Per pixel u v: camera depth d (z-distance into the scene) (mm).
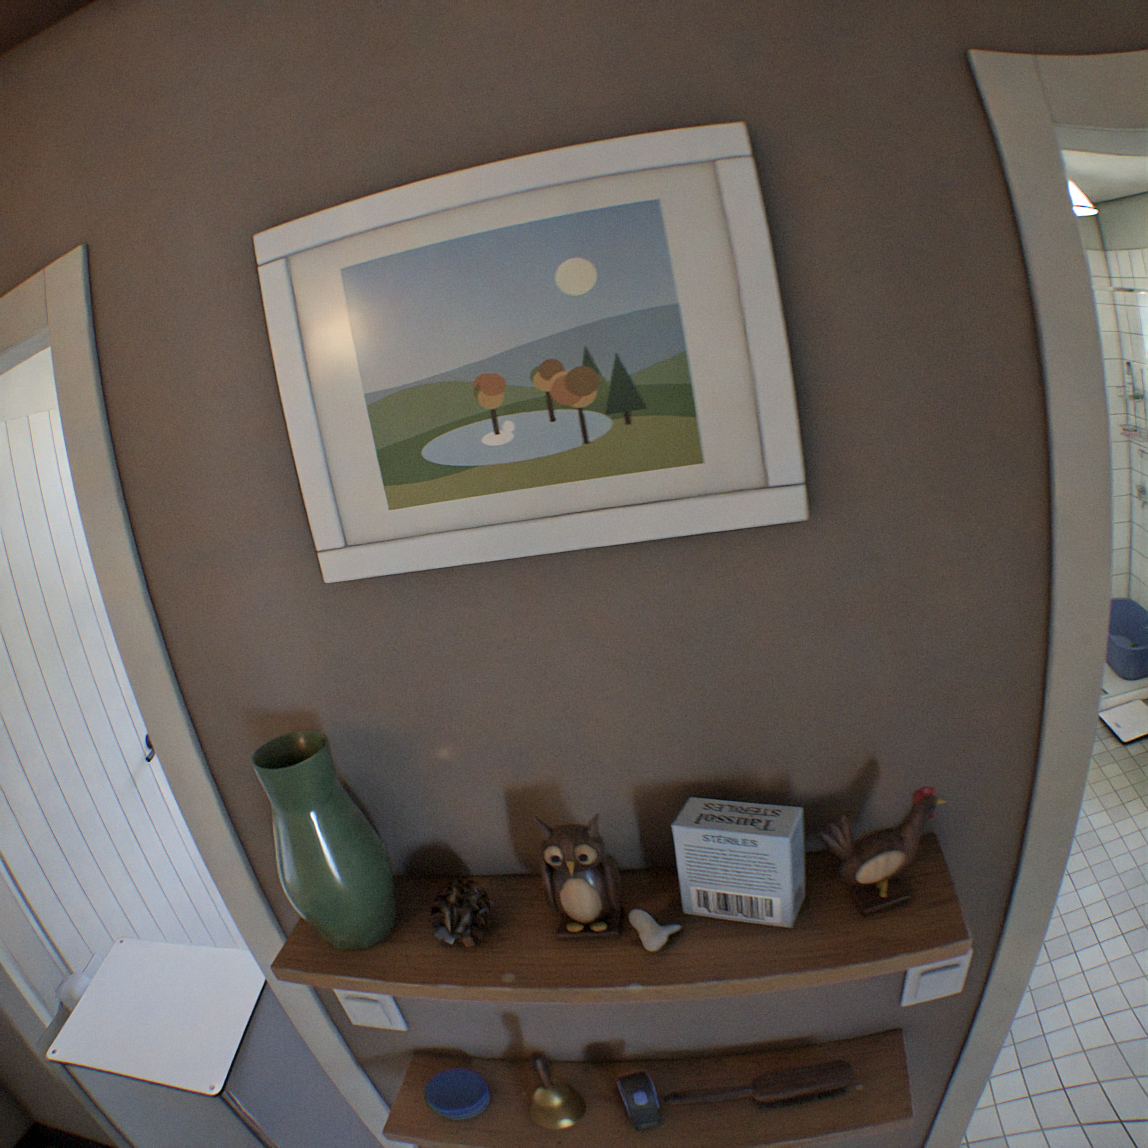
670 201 551
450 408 626
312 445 647
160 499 712
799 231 557
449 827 773
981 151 503
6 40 559
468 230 579
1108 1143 1137
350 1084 965
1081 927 1800
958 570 618
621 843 748
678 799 723
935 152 513
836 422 599
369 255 596
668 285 572
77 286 644
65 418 691
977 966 745
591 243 570
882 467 603
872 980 767
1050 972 1687
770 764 698
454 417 628
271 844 826
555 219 568
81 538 1851
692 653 676
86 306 651
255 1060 1128
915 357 572
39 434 1667
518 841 766
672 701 693
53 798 1490
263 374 658
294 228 590
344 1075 958
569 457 624
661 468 616
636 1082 752
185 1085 949
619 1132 735
